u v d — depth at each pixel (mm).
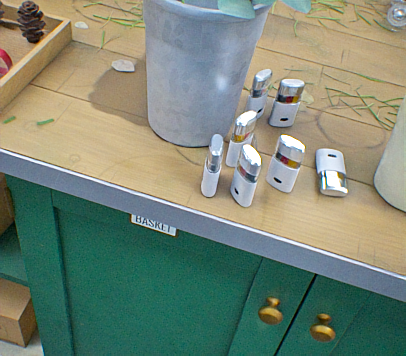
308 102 758
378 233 594
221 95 596
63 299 893
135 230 696
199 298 778
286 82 660
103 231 733
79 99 697
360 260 563
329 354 776
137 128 669
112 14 868
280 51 854
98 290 852
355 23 961
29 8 719
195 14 504
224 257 678
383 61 875
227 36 528
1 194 968
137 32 837
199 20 509
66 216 735
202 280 743
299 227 584
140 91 726
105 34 820
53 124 653
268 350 805
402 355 723
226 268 707
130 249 744
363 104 776
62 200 699
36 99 684
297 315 719
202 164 637
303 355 785
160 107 622
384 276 560
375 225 602
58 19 769
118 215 684
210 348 873
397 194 611
